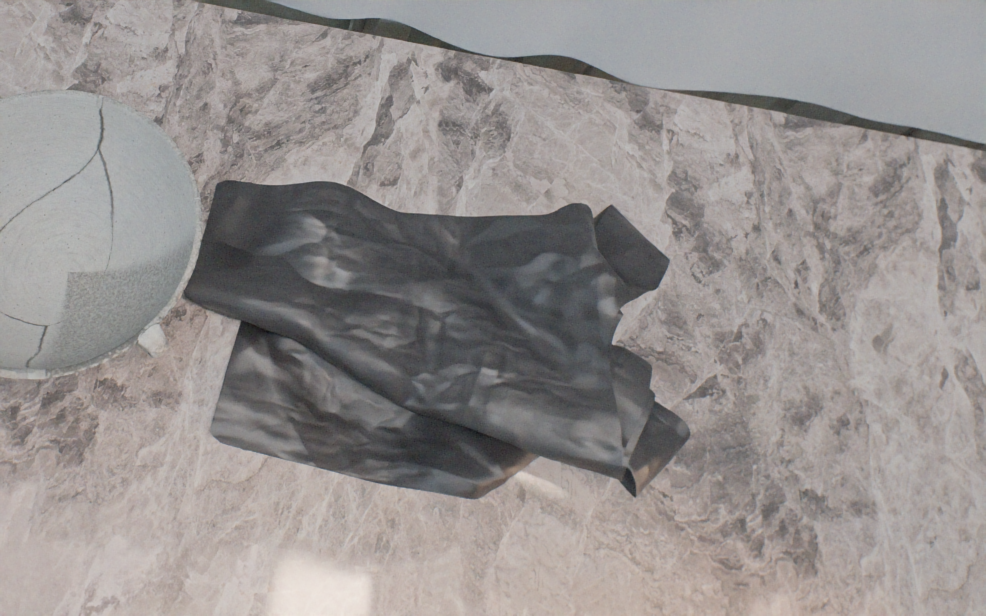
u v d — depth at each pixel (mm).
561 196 597
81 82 585
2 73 579
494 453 486
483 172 597
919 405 560
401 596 460
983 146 725
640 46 619
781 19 582
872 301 593
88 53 597
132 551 452
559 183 602
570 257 512
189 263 438
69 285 505
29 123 483
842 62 623
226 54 613
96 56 597
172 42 612
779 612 485
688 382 544
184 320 515
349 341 491
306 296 500
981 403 567
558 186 601
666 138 635
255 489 475
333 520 473
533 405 479
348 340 491
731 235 602
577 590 474
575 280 504
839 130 664
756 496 515
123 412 485
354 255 528
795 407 546
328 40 633
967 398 568
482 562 474
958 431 555
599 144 623
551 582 475
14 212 500
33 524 451
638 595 478
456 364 498
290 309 492
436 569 469
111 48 602
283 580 455
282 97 603
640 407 492
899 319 589
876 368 568
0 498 455
